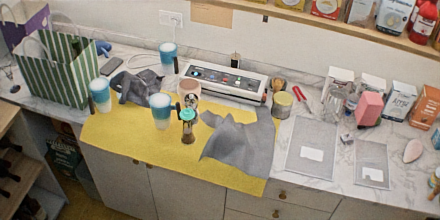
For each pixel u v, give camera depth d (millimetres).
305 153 1378
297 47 1563
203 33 1657
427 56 1084
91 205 2125
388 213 1298
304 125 1488
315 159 1360
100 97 1386
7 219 1505
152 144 1373
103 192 1903
